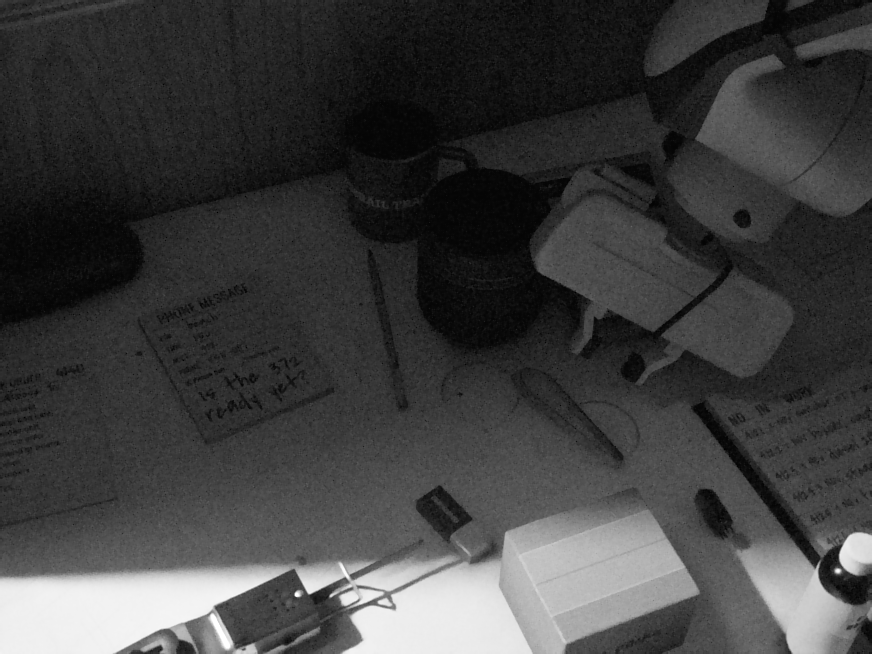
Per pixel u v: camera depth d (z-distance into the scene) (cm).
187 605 91.6
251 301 109.6
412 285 112.6
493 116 125.5
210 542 95.0
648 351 101.8
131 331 108.0
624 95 130.7
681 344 98.6
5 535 94.8
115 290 111.0
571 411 104.1
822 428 102.4
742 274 95.4
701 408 104.5
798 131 79.1
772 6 71.4
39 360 105.5
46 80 103.3
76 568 93.3
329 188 120.2
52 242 109.2
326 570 93.9
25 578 92.6
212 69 108.8
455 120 123.9
